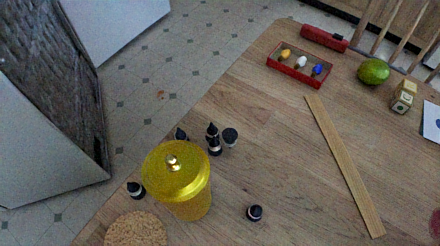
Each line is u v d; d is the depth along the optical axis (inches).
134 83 58.27
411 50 65.00
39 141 30.13
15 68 23.47
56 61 35.22
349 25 69.52
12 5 23.67
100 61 58.31
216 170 16.36
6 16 22.27
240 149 17.07
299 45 21.90
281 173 16.29
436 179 16.10
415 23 23.84
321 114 18.29
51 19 36.12
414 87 18.19
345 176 16.07
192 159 10.51
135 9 58.24
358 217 14.97
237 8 72.02
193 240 14.37
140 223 14.55
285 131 17.75
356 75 20.35
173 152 10.65
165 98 56.20
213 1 73.73
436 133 17.68
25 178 35.95
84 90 45.98
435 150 17.16
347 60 21.16
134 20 60.03
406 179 16.11
